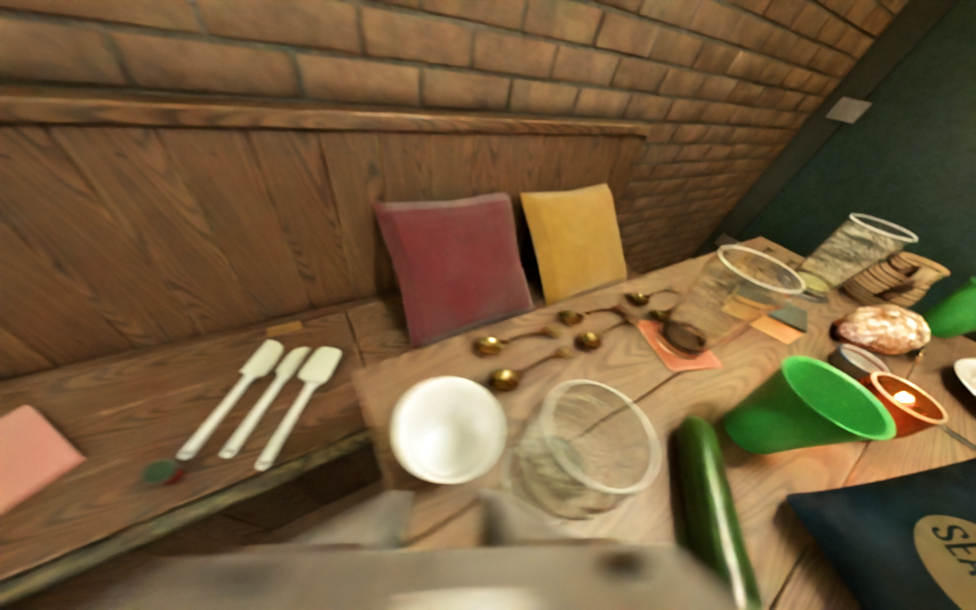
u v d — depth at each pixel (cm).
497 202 76.6
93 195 44.7
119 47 40.1
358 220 66.7
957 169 122.9
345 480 69.7
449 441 27.4
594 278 91.6
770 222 177.3
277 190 55.7
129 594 56.7
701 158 130.7
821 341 48.4
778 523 27.2
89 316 53.4
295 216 59.9
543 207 84.1
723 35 88.4
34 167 40.4
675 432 32.4
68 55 38.7
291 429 53.7
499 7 57.3
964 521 19.0
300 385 59.9
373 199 65.5
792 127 151.7
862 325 46.8
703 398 36.4
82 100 38.3
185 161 47.2
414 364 33.7
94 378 55.0
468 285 71.2
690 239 193.7
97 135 41.4
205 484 46.1
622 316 45.5
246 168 51.5
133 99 41.1
